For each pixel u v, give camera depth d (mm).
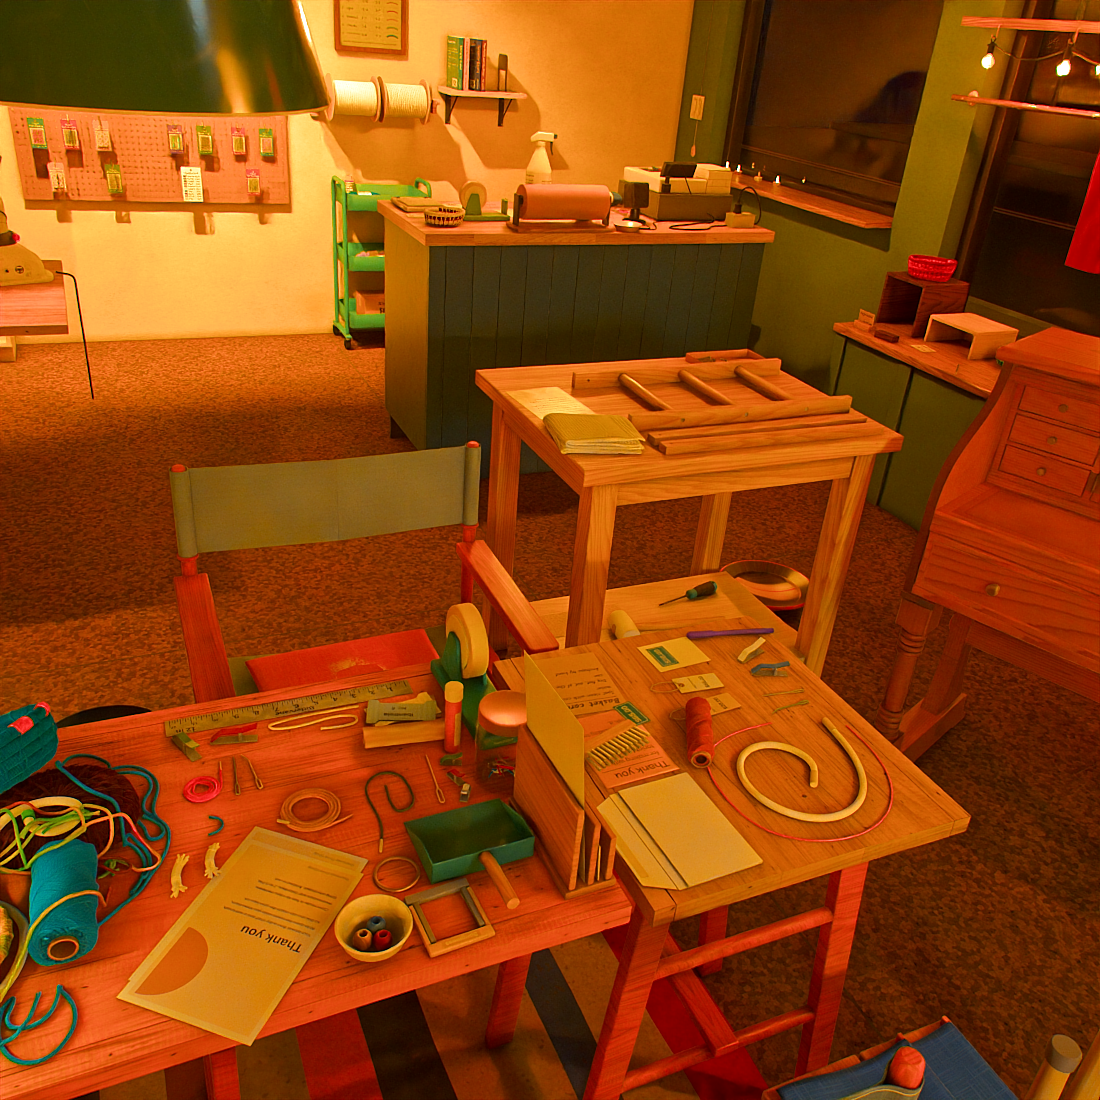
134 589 2975
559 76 5248
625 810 1232
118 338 4973
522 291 3581
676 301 3859
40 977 948
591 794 1255
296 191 4988
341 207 5109
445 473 1927
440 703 1361
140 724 1275
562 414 2194
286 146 4853
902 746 2446
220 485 1764
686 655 1547
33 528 3251
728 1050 1468
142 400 4305
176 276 4947
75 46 501
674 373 2530
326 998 950
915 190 4121
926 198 4074
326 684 1379
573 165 5499
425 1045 1752
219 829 1123
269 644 2780
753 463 2170
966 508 2106
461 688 1230
